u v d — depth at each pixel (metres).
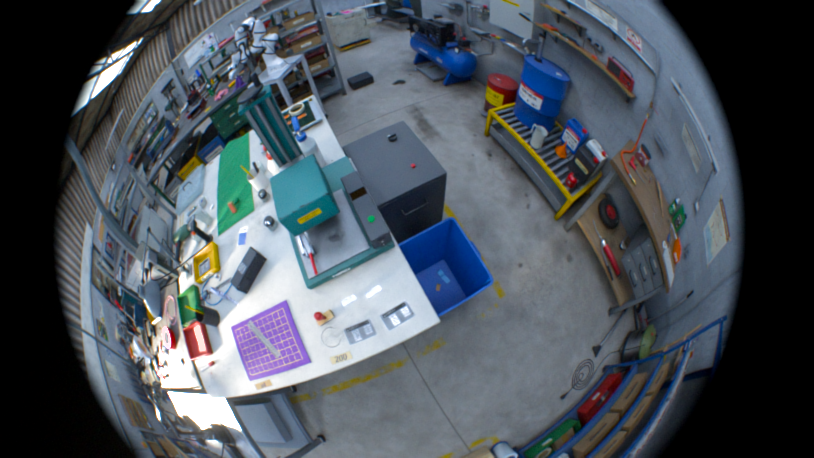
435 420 1.172
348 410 1.243
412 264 1.430
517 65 1.725
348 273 0.758
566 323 1.316
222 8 1.575
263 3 2.280
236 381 0.606
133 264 0.554
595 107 1.165
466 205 1.772
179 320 0.713
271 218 0.822
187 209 1.059
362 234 0.757
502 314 1.427
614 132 1.094
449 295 1.518
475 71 2.373
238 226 0.882
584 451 0.316
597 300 1.327
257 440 0.835
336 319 0.700
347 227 0.772
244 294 0.755
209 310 0.671
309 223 0.686
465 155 1.966
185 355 0.633
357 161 1.109
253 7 2.285
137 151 2.418
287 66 1.505
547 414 1.028
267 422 0.927
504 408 1.139
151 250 0.569
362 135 2.174
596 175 1.442
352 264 0.728
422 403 1.238
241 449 0.466
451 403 1.217
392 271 0.748
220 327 0.702
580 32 0.731
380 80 2.585
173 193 1.873
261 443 0.893
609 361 1.061
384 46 3.106
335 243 0.753
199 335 0.681
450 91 2.374
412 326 0.674
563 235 1.588
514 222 1.679
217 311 0.729
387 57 2.884
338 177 0.866
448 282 1.553
